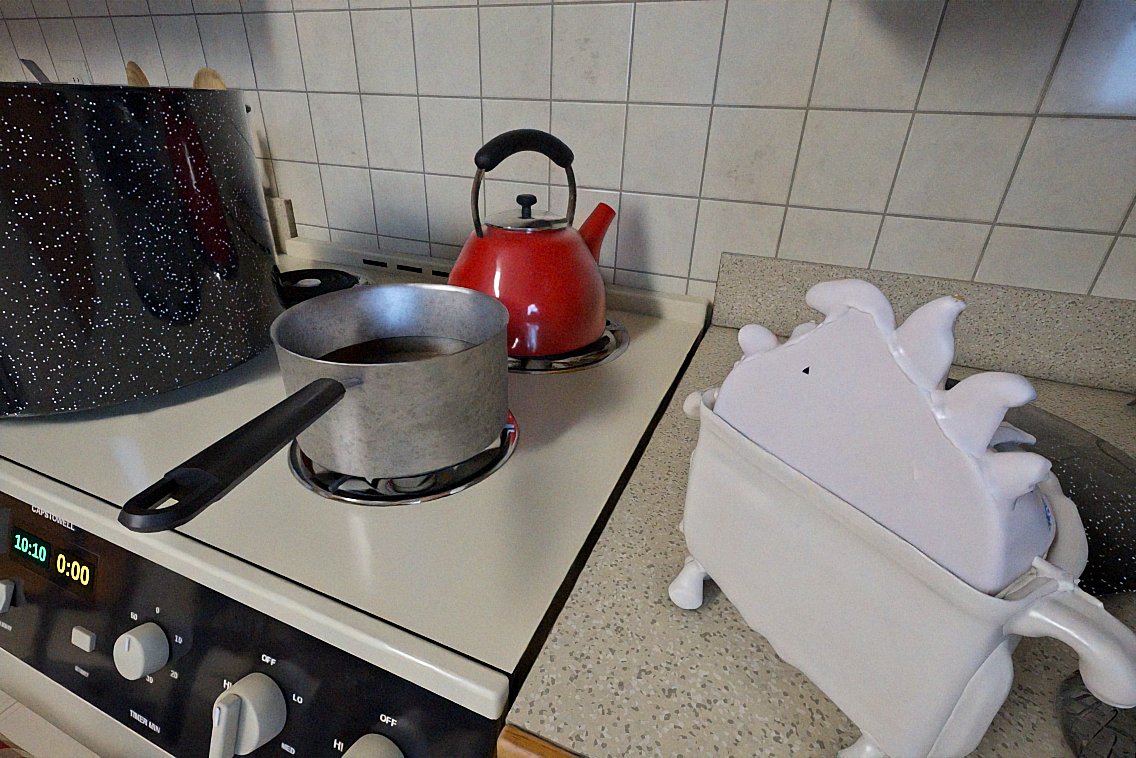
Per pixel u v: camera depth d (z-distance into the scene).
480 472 0.434
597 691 0.286
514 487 0.422
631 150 0.727
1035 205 0.588
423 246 0.921
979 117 0.577
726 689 0.289
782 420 0.252
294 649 0.329
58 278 0.428
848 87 0.610
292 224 1.009
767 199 0.687
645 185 0.738
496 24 0.729
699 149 0.694
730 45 0.637
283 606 0.323
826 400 0.230
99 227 0.432
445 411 0.392
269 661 0.337
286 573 0.341
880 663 0.226
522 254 0.579
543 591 0.334
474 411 0.411
